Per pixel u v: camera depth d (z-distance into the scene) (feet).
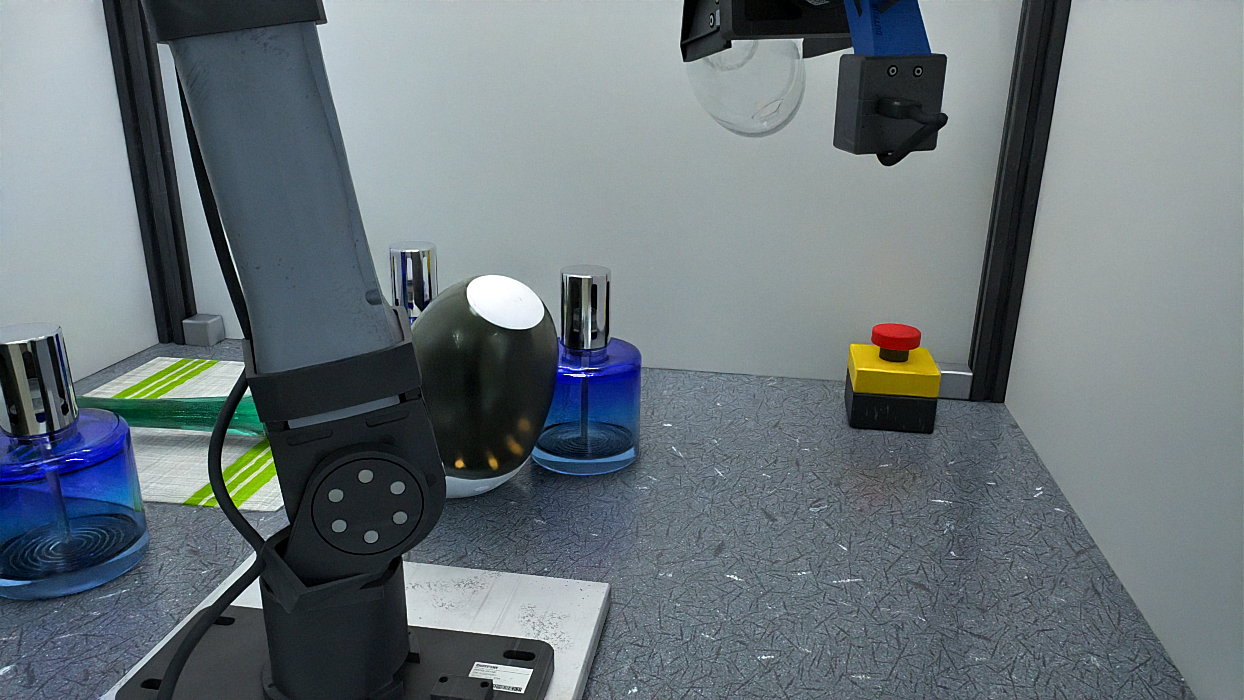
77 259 2.654
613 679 1.446
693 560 1.789
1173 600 1.521
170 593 1.655
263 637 1.413
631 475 2.143
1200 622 1.427
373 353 1.098
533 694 1.297
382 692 1.268
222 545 1.817
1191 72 1.584
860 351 2.511
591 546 1.834
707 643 1.538
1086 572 1.767
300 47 0.994
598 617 1.532
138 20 2.704
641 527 1.910
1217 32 1.500
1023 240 2.463
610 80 2.603
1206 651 1.403
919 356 2.476
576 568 1.755
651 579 1.722
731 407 2.564
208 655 1.370
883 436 2.384
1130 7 1.878
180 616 1.589
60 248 2.587
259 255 1.039
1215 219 1.465
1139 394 1.709
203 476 2.098
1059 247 2.226
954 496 2.065
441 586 1.611
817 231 2.645
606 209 2.729
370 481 1.129
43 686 1.411
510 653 1.395
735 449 2.292
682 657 1.501
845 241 2.641
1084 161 2.091
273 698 1.254
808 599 1.666
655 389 2.692
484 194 2.777
